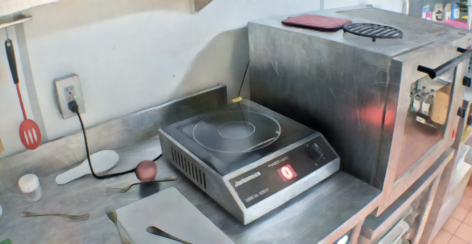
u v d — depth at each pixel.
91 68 1.012
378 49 0.822
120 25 1.024
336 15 1.241
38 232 0.762
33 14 0.847
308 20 1.091
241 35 1.315
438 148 1.148
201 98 1.271
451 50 0.962
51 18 0.885
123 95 1.107
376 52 0.805
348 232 0.880
